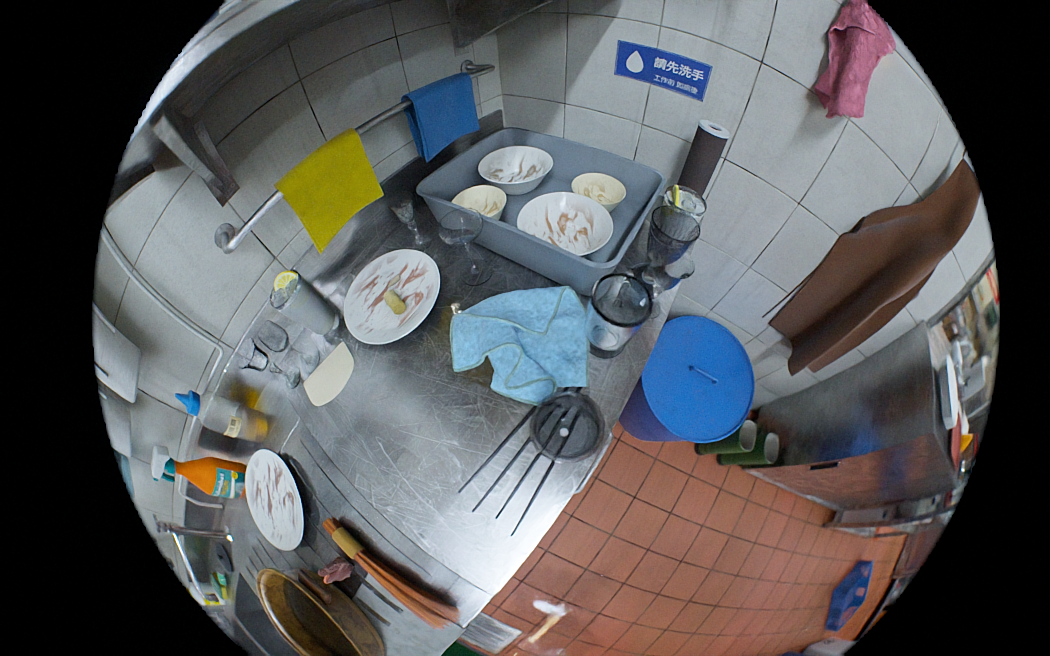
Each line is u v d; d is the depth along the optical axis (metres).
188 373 0.195
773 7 0.121
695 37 0.280
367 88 0.322
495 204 0.572
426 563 0.278
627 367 0.428
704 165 0.427
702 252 0.713
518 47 0.468
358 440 0.364
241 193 0.225
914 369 0.251
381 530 0.297
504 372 0.384
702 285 0.807
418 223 0.584
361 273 0.495
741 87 0.316
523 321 0.425
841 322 0.437
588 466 0.359
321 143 0.318
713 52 0.288
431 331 0.457
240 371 0.320
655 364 0.797
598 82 0.478
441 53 0.387
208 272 0.214
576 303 0.475
